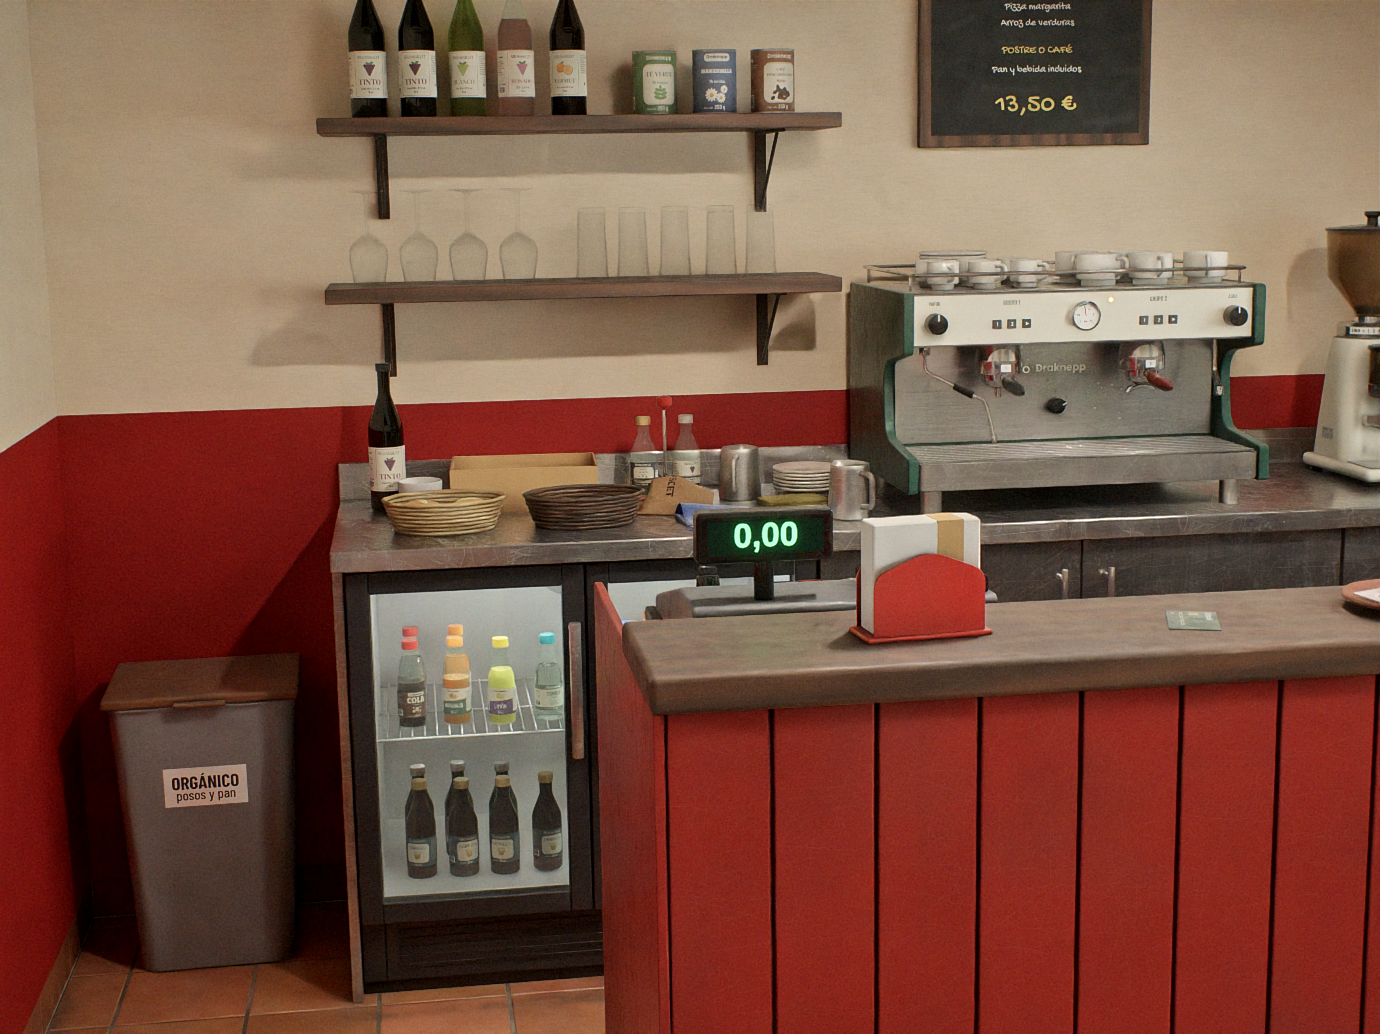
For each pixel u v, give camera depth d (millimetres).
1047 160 4154
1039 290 3698
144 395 3955
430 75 3771
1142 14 4103
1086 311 3711
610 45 3975
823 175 4087
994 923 1999
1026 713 1964
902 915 1981
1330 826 2037
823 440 4185
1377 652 1956
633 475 3979
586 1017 3587
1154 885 2019
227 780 3761
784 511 2164
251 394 3987
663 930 1946
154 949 3812
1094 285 3783
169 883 3787
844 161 4089
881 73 4069
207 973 3818
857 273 4134
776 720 1924
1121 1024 2041
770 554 2168
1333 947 2062
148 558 4012
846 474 3677
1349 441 4071
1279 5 4173
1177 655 1924
